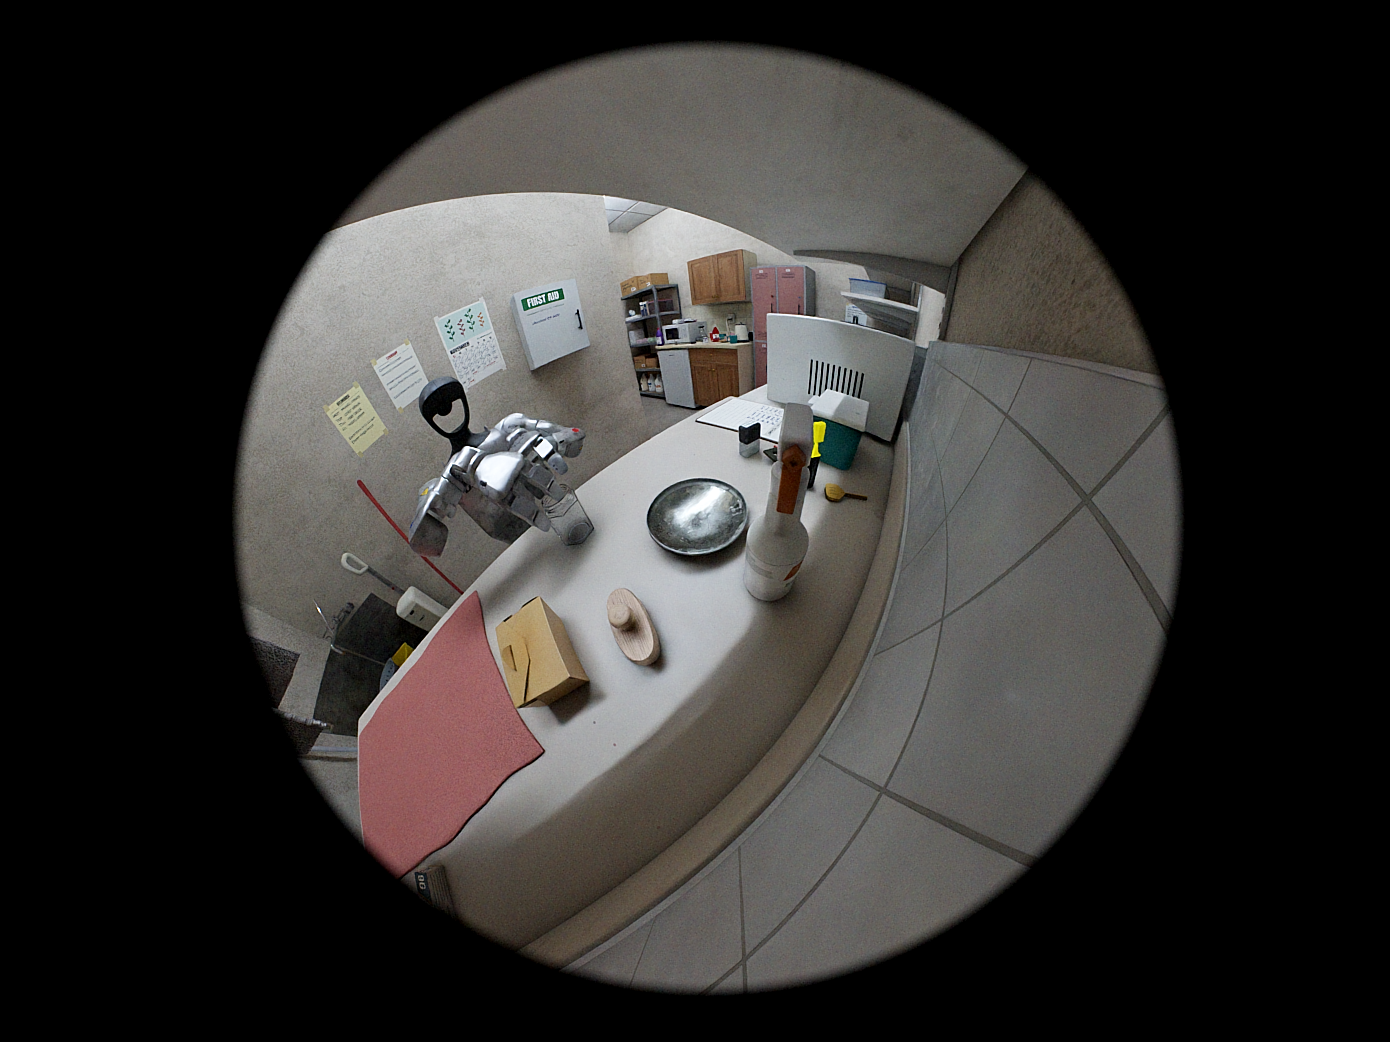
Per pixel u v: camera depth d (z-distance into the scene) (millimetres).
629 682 249
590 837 86
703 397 2703
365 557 372
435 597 815
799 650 262
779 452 144
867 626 192
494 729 163
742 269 1471
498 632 226
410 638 628
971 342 110
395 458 460
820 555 355
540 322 732
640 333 2895
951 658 60
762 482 482
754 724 204
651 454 593
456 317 429
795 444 133
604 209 532
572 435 516
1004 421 62
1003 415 63
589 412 1409
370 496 365
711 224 1304
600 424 1527
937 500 164
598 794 134
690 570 362
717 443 599
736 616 306
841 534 377
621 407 1594
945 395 184
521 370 889
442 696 170
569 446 531
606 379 1376
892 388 457
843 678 163
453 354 522
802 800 71
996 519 64
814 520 404
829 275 1243
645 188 76
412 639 641
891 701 85
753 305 1730
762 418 673
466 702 179
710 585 342
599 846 79
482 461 247
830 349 508
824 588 317
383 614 463
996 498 67
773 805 84
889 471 484
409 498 584
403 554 593
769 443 583
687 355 2373
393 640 508
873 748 66
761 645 275
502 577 367
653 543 402
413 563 658
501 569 381
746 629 292
